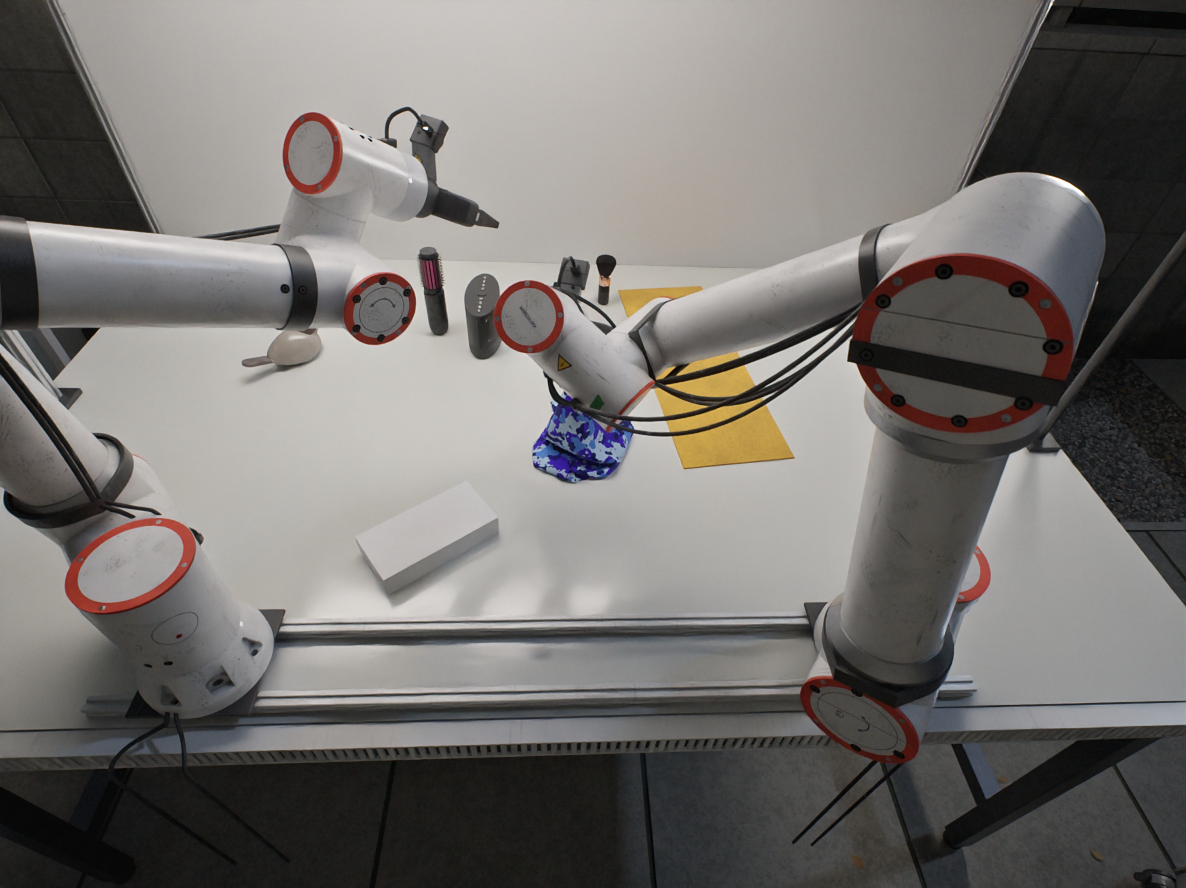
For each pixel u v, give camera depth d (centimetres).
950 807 152.7
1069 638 91.8
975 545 50.1
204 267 52.2
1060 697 85.3
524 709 80.3
